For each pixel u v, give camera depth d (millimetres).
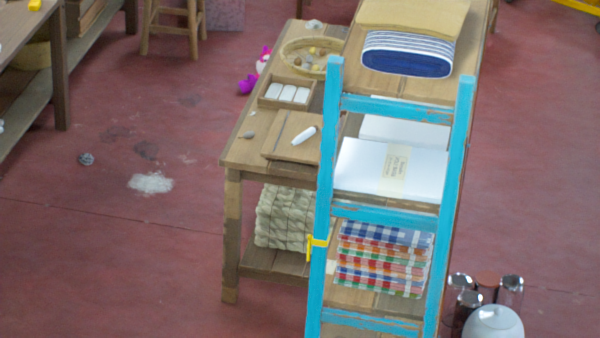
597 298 5125
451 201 3272
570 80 6739
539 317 4999
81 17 6356
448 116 3143
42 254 5158
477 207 5643
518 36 7158
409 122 3683
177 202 5538
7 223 5327
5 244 5201
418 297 3610
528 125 6299
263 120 4816
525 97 6546
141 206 5495
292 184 4611
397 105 3157
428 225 3335
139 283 5035
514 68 6818
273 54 5285
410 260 3547
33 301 4898
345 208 3360
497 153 6051
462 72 3286
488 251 5361
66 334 4744
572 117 6395
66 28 6119
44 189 5562
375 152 3528
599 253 5396
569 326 4961
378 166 3466
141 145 5922
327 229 3403
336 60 3130
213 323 4852
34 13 5398
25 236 5257
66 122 5968
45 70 6080
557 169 5959
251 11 7228
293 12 7249
